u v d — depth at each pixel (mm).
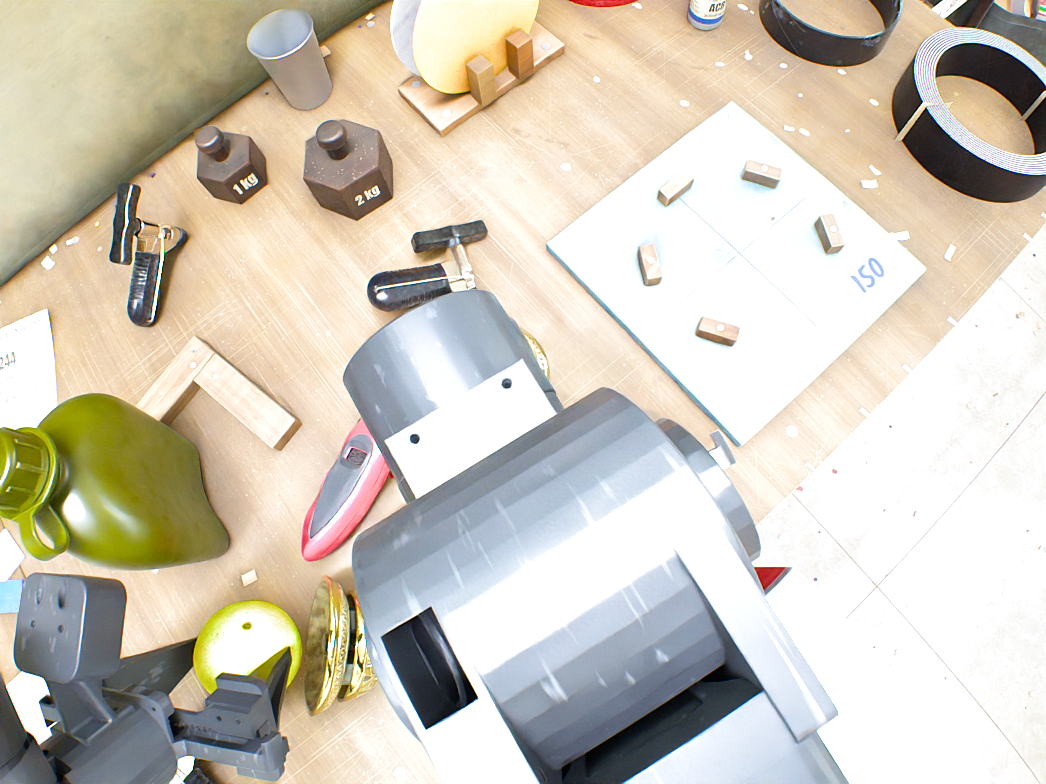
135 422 421
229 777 442
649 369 510
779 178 523
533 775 85
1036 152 537
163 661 353
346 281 561
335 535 460
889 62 586
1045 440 1208
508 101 607
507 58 586
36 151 539
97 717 256
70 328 577
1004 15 979
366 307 551
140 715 270
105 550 353
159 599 489
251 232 588
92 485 356
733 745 85
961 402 1252
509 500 102
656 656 94
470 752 87
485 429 161
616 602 92
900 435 1246
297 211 590
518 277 547
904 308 506
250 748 271
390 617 95
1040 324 1285
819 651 480
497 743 87
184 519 424
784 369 488
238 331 556
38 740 444
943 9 755
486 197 575
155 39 542
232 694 286
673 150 559
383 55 642
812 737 90
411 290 499
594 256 533
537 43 612
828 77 585
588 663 92
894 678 467
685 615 93
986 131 552
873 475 1227
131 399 546
